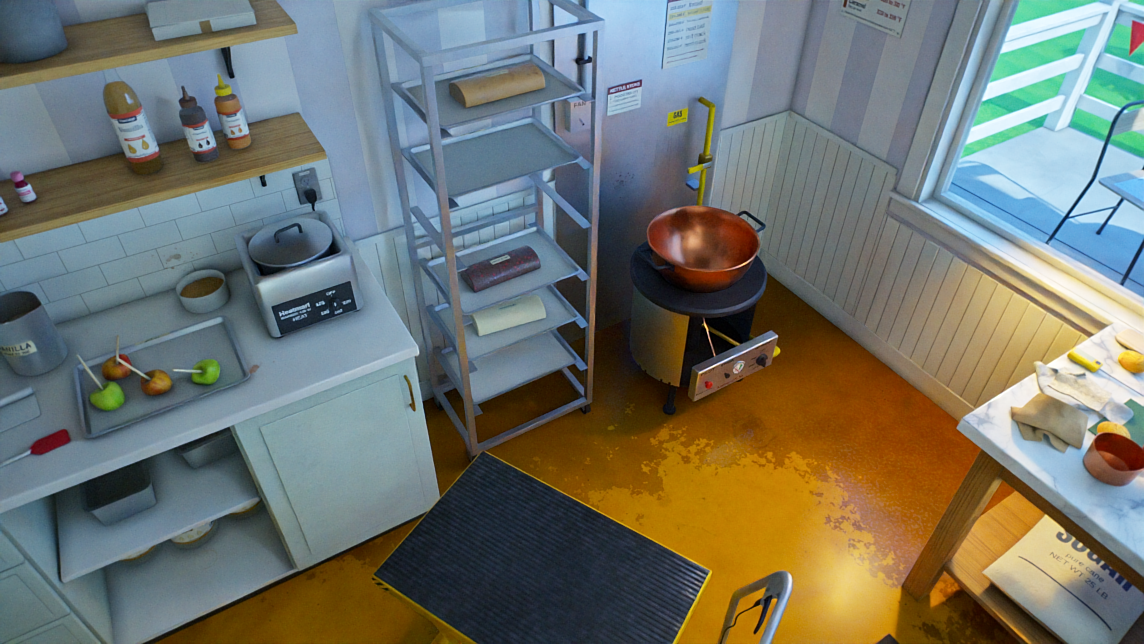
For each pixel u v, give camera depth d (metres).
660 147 2.958
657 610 1.732
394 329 2.089
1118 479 1.738
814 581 2.468
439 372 3.034
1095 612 2.036
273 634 2.311
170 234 2.121
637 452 2.880
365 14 2.071
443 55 1.791
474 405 2.664
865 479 2.790
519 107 2.031
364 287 2.233
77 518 2.059
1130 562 1.646
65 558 1.964
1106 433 1.804
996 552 2.307
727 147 3.188
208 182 1.831
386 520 2.429
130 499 2.028
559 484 2.761
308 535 2.268
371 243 2.499
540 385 3.150
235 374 1.943
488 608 1.731
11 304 1.920
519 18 2.330
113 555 1.973
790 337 3.396
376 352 2.017
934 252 2.850
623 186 2.972
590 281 2.547
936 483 2.777
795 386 3.159
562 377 3.187
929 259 2.881
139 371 1.834
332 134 2.220
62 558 1.964
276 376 1.943
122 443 1.766
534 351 2.877
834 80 3.003
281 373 1.952
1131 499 1.739
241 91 2.011
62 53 1.585
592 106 2.141
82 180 1.824
